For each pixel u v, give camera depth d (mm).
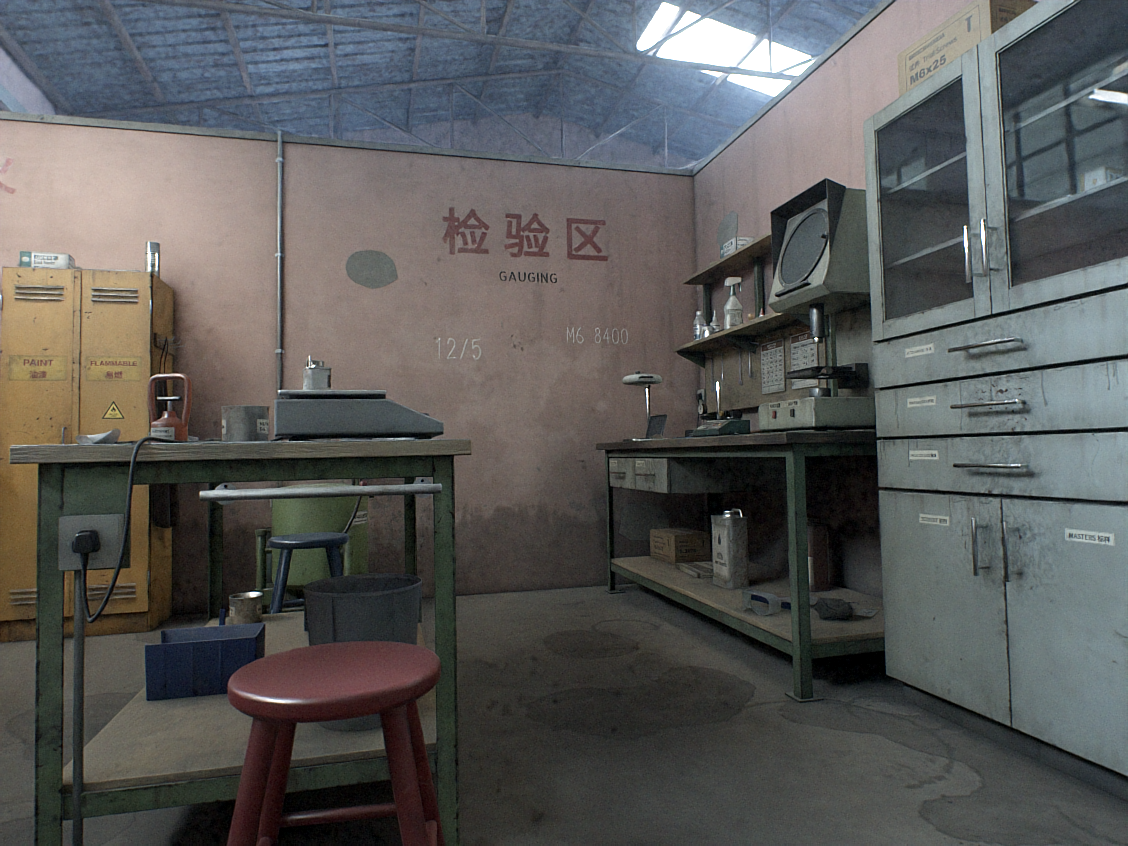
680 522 4251
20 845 1418
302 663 1075
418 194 3960
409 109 10513
